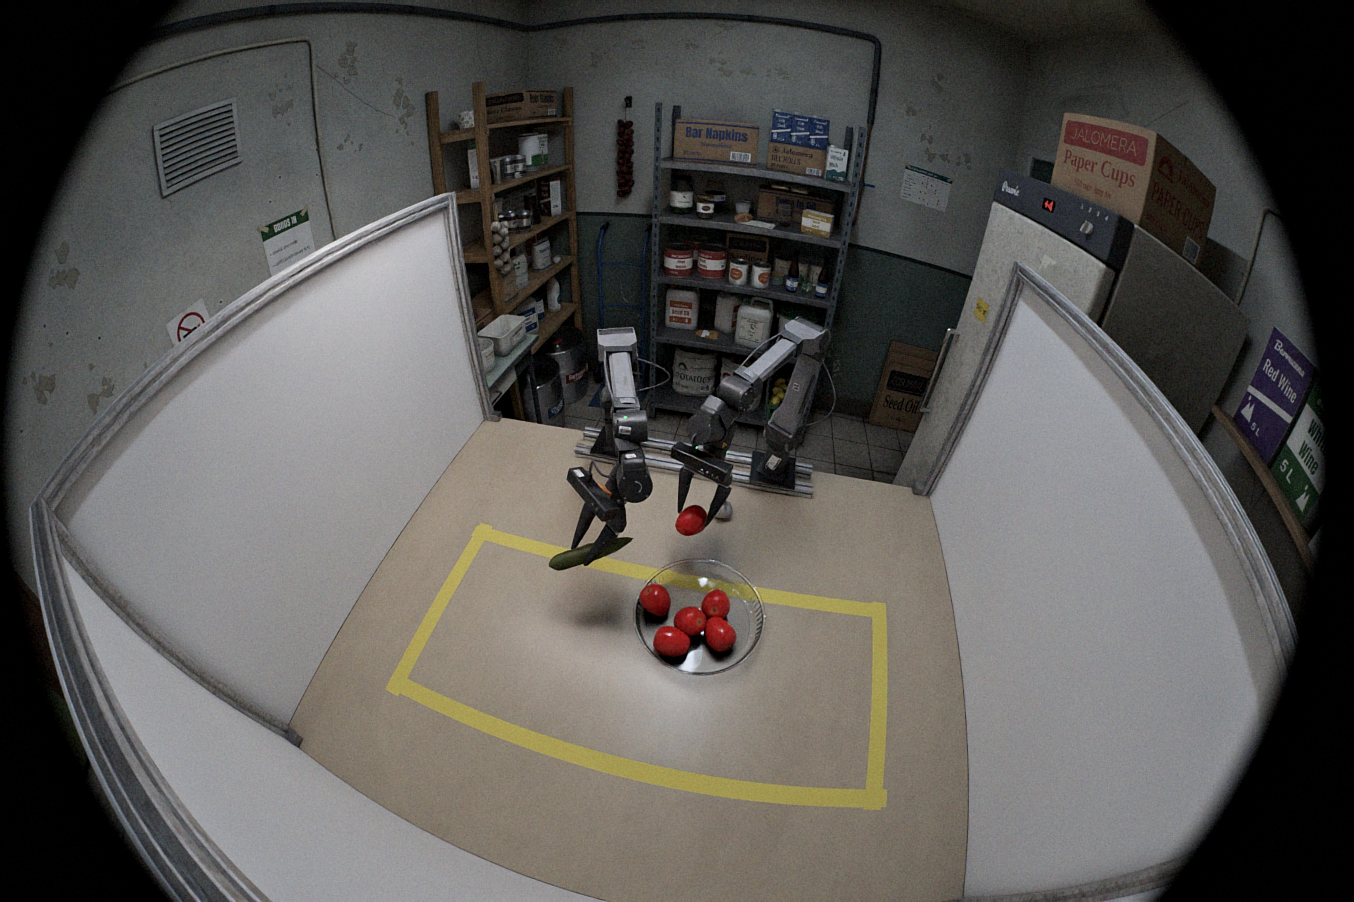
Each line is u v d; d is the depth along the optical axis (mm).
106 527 269
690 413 2969
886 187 2027
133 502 326
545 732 741
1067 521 575
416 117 1368
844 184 1757
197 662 427
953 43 1331
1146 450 390
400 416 1017
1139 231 439
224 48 424
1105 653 395
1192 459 280
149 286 555
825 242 1957
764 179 2198
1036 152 1389
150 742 117
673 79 1913
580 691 812
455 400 1255
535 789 652
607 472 1277
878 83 1650
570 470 810
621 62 1886
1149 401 373
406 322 968
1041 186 701
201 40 329
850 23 1460
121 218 385
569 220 2545
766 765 702
